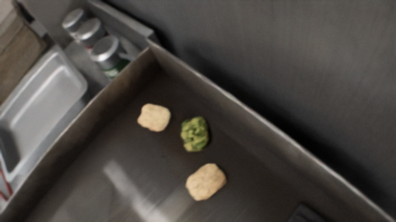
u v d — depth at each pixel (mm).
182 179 401
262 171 379
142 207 393
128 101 487
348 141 310
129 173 425
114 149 452
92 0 619
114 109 470
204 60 494
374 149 270
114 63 523
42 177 413
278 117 439
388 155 251
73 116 541
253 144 402
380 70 182
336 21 185
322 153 404
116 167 435
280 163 378
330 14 185
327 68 243
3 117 591
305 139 418
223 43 380
